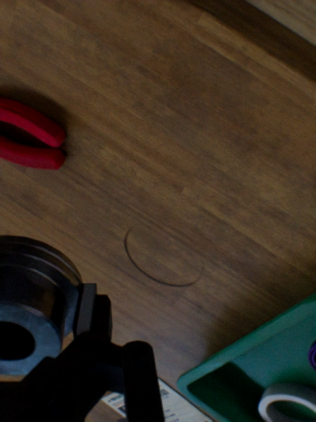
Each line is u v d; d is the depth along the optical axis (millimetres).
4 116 474
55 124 471
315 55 387
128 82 427
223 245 485
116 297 578
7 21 434
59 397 239
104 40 413
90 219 526
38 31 429
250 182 438
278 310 505
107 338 265
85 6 402
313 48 391
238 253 484
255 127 409
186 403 642
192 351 583
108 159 477
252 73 386
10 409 211
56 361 237
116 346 260
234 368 568
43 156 485
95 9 401
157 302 559
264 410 566
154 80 417
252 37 373
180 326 567
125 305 580
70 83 447
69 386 235
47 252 285
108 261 550
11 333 296
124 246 530
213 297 526
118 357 254
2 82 471
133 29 400
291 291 486
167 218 491
